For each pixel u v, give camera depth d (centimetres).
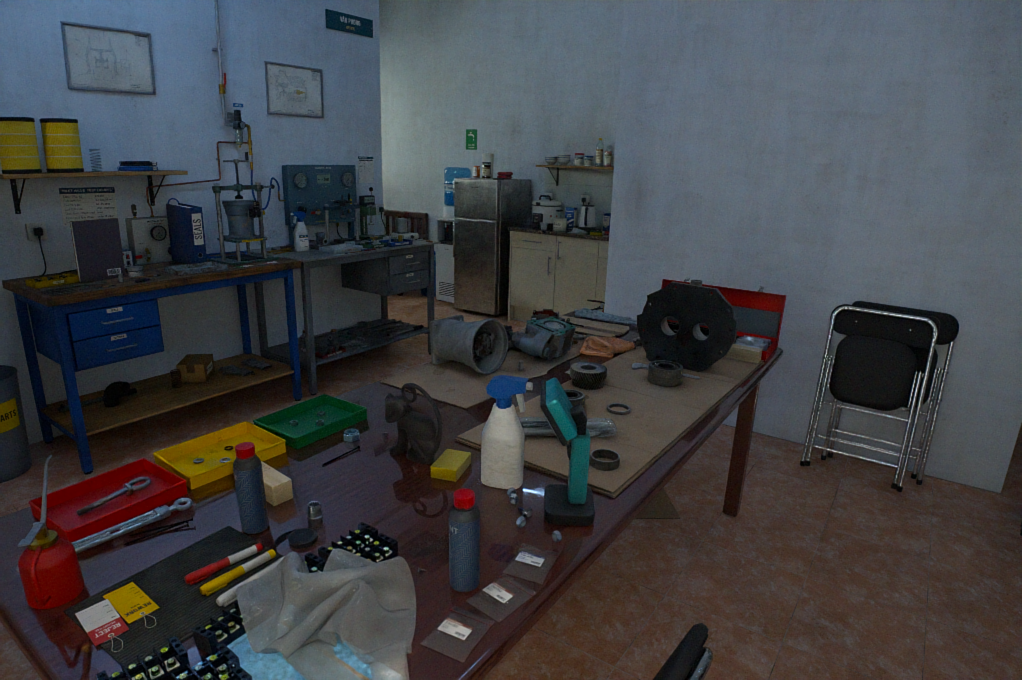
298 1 379.0
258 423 153.2
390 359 452.7
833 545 239.9
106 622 88.1
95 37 290.5
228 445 146.8
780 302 241.1
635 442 153.4
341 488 130.1
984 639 188.5
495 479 131.7
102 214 310.6
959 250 269.3
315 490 128.9
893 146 275.3
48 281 266.2
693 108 324.0
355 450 147.4
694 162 330.3
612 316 279.3
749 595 210.7
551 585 102.0
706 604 206.0
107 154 307.0
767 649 186.0
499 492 130.7
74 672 79.3
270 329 410.3
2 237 275.6
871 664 179.5
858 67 276.0
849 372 293.0
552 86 555.0
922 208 274.2
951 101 258.3
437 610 95.3
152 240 327.2
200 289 305.6
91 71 292.4
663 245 351.1
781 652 184.8
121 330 277.0
